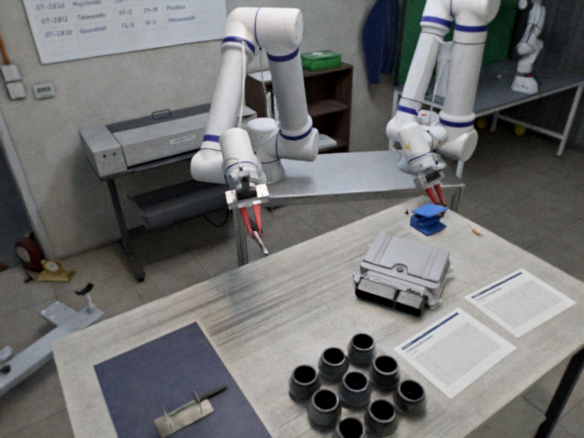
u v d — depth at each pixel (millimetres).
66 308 2586
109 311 2780
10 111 2656
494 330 1395
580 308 1466
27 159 2822
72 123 2872
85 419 1164
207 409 1176
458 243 1779
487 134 5007
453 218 1931
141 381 1257
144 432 1128
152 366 1300
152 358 1325
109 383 1253
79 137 2933
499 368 1275
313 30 3520
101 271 3110
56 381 2350
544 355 1309
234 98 1647
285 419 1156
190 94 3212
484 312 1459
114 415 1170
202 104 3295
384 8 3644
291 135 2046
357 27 3731
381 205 3775
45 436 2091
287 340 1378
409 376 1259
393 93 4291
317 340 1376
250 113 2958
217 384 1245
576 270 3022
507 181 4086
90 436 1124
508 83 3950
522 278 1595
